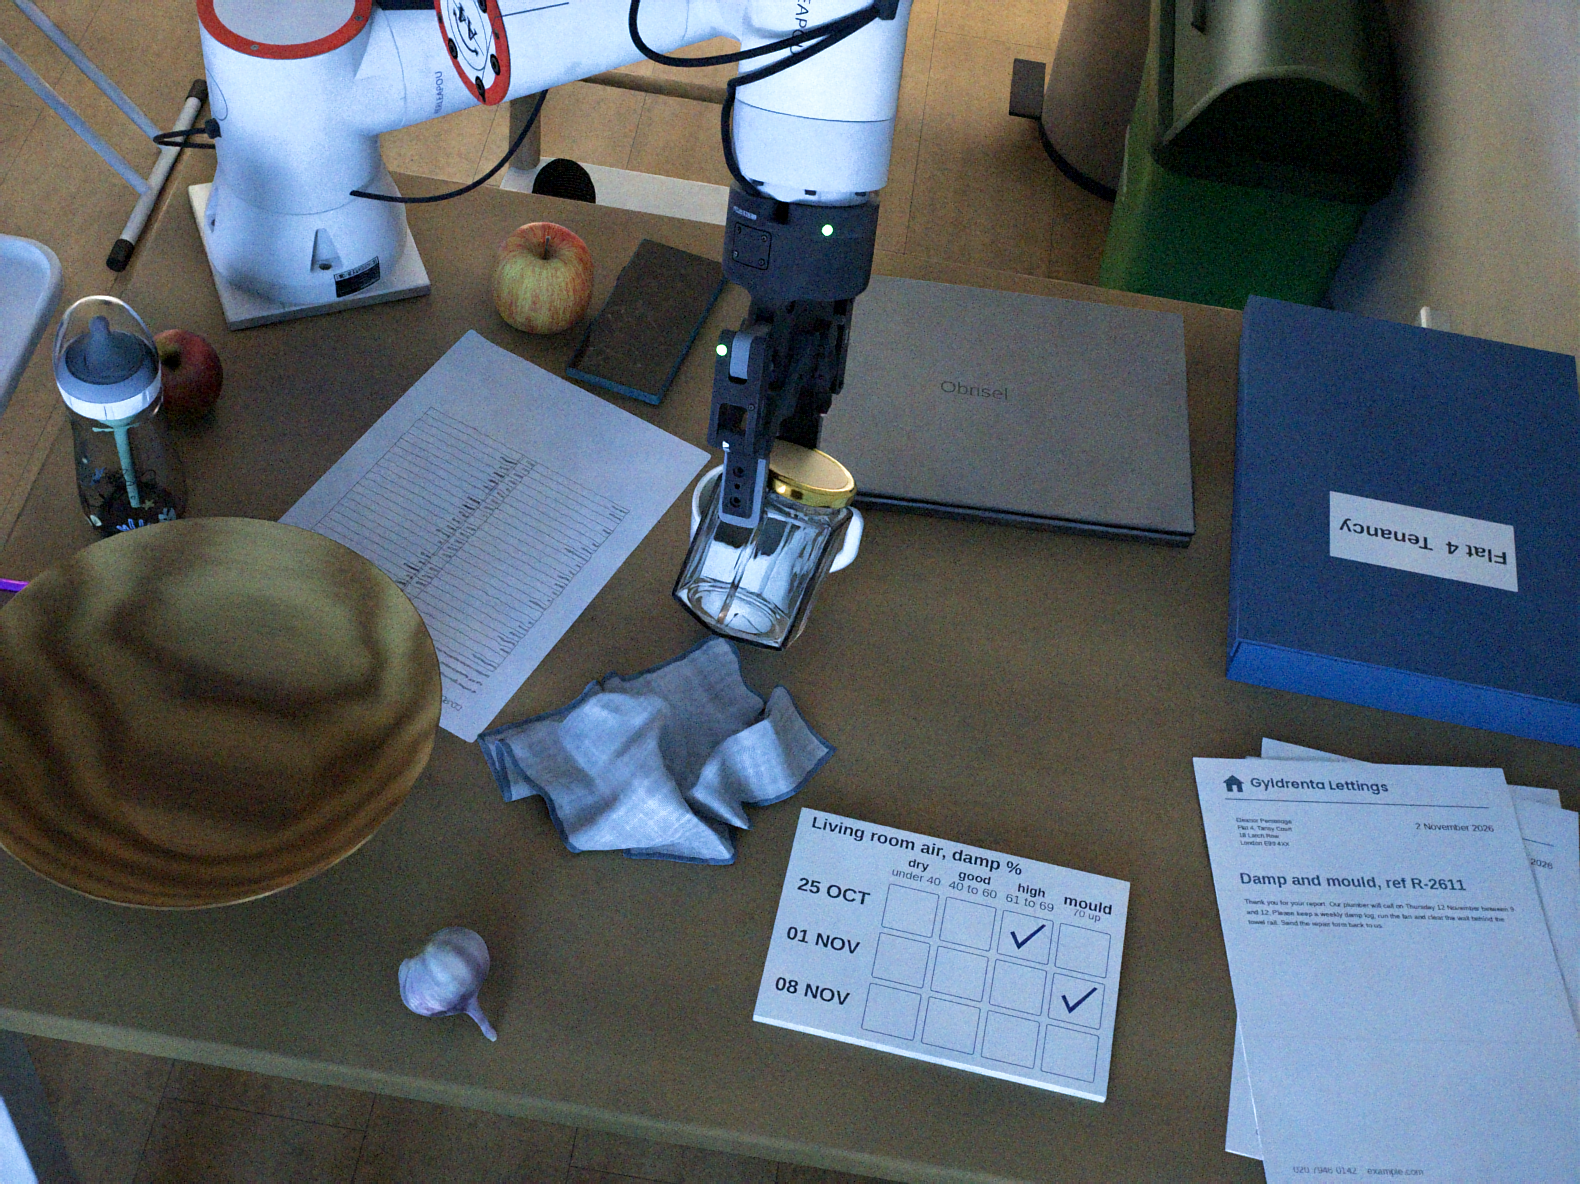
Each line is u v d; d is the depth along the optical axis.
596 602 1.426
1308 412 1.539
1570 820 1.388
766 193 1.028
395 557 1.432
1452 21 2.222
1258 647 1.405
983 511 1.491
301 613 1.342
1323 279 2.387
